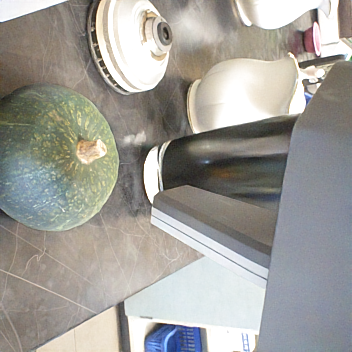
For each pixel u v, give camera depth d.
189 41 0.422
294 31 0.780
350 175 0.093
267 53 0.637
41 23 0.258
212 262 1.370
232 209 0.152
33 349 0.237
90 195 0.209
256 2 0.515
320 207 0.099
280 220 0.106
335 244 0.098
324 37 0.928
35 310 0.239
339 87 0.102
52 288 0.250
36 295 0.240
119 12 0.284
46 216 0.202
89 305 0.275
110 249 0.296
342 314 0.099
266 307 0.113
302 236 0.103
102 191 0.217
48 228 0.212
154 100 0.359
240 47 0.542
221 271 1.357
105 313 1.595
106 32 0.283
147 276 0.332
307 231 0.102
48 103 0.200
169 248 0.363
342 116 0.096
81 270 0.271
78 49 0.283
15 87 0.238
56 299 0.252
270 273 0.111
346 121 0.095
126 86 0.306
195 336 1.774
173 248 0.368
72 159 0.203
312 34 0.817
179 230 0.153
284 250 0.107
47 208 0.199
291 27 0.763
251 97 0.371
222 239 0.137
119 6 0.286
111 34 0.283
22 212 0.201
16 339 0.228
